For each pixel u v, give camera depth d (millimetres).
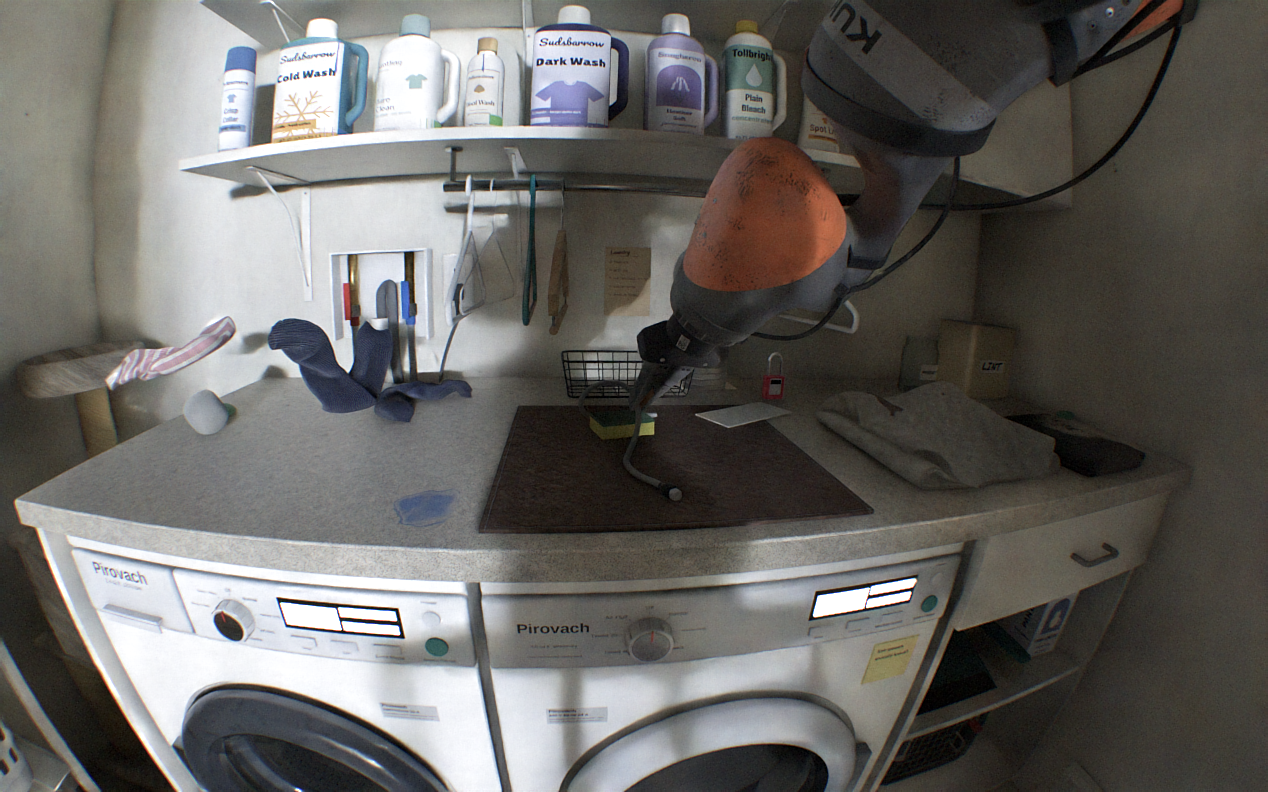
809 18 796
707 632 516
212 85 830
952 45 209
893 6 217
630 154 817
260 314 981
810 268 384
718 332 474
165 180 866
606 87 780
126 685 465
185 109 831
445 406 840
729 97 803
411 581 466
